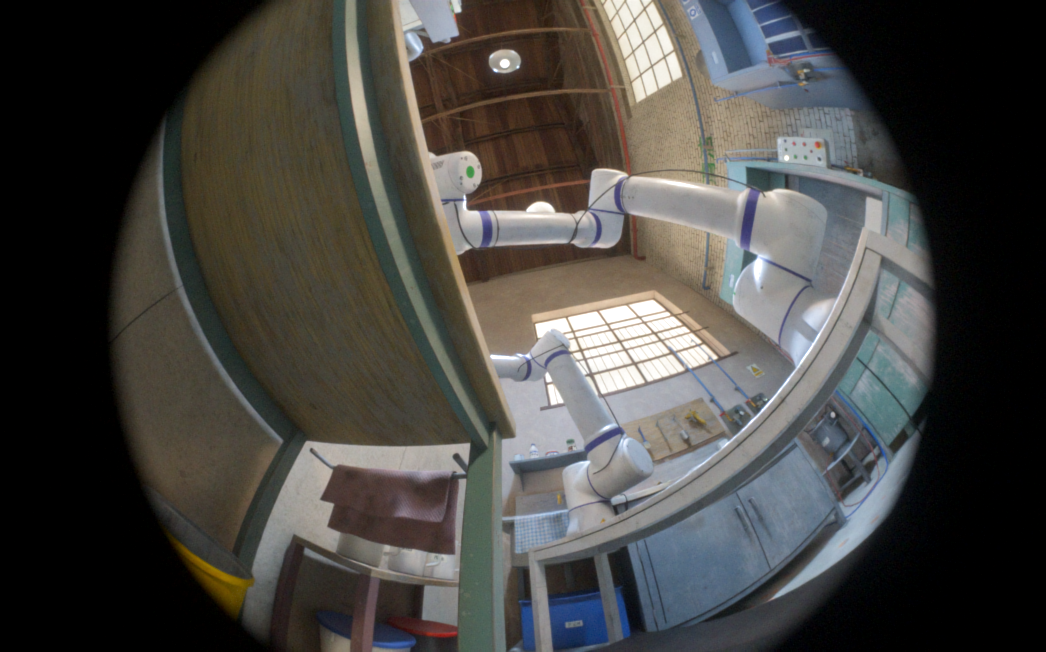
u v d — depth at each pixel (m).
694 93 1.561
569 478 0.731
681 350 2.550
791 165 0.614
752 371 1.728
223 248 0.163
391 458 0.785
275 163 0.135
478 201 4.387
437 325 0.234
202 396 0.165
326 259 0.206
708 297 3.086
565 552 0.455
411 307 0.190
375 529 0.285
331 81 0.104
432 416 0.336
